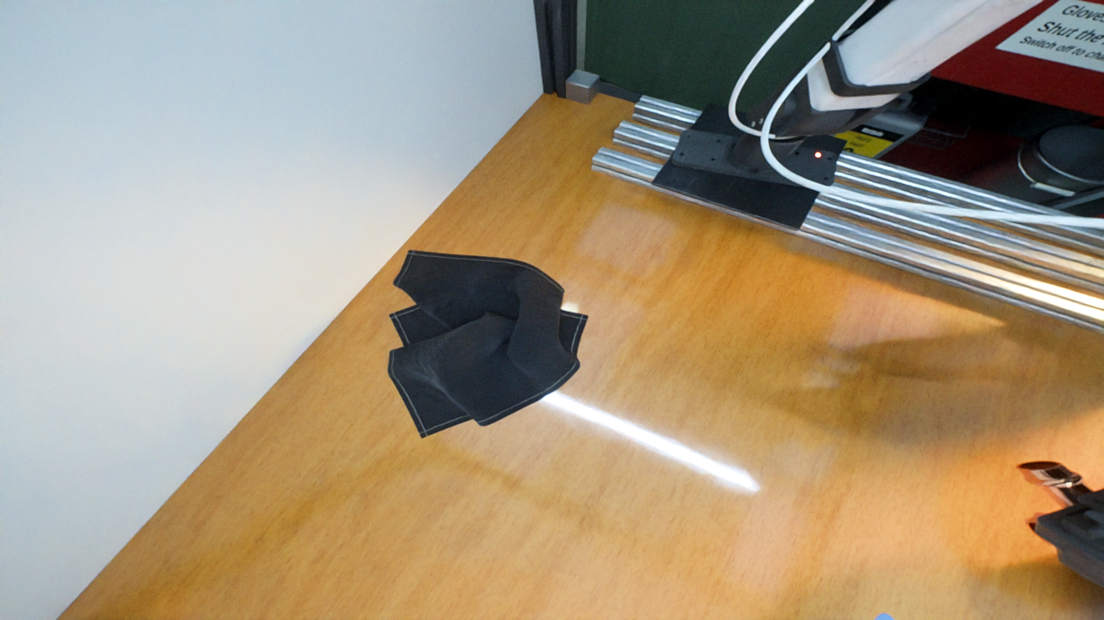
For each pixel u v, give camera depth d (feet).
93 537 1.032
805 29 3.269
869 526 1.102
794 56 3.522
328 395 1.292
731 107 0.835
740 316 1.341
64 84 0.530
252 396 1.253
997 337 1.283
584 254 1.450
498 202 1.548
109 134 0.598
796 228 1.330
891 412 1.210
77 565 1.041
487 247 1.476
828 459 1.168
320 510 1.167
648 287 1.392
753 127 1.177
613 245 1.459
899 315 1.322
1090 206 4.267
